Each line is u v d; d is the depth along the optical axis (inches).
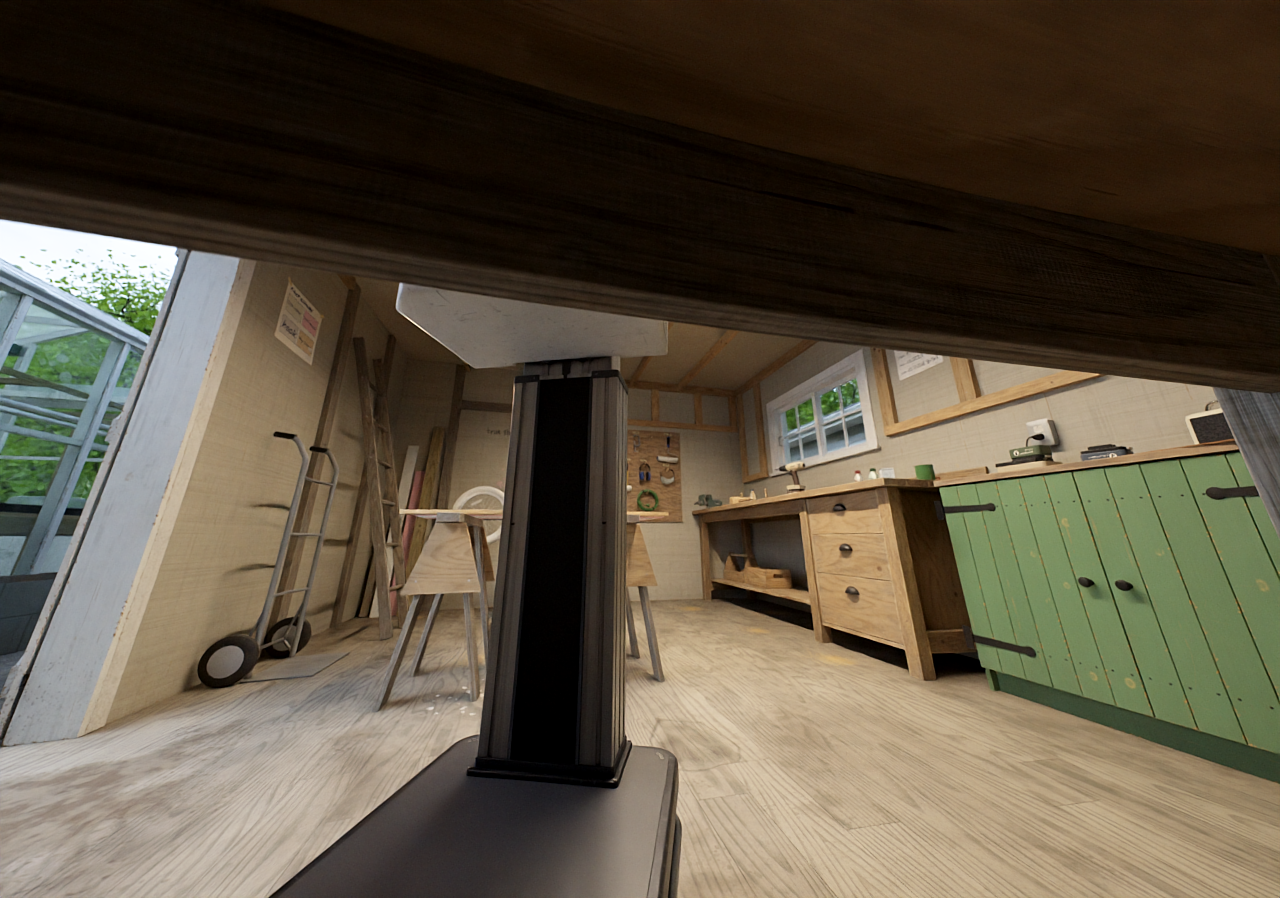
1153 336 8.91
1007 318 8.02
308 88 5.68
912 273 7.73
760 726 53.83
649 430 182.29
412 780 24.47
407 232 5.48
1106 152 8.06
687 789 40.41
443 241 5.57
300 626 88.74
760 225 7.13
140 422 65.26
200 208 4.93
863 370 121.48
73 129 4.84
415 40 6.19
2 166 4.57
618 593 27.61
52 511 107.97
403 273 5.77
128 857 33.97
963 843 34.62
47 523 107.17
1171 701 51.45
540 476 29.51
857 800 39.45
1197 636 49.81
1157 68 6.73
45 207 4.83
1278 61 6.72
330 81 5.79
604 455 29.33
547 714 25.20
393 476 124.43
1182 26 6.23
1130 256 9.52
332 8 5.88
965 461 92.31
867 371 120.60
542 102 6.64
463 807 21.90
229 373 74.64
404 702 62.39
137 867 32.90
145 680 64.11
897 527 80.64
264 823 37.07
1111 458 56.85
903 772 44.39
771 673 74.86
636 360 165.01
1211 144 8.00
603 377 30.84
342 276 108.83
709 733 51.68
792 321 6.98
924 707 61.65
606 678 25.19
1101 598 57.35
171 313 70.23
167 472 64.35
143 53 5.26
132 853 34.38
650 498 173.06
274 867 32.17
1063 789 42.79
